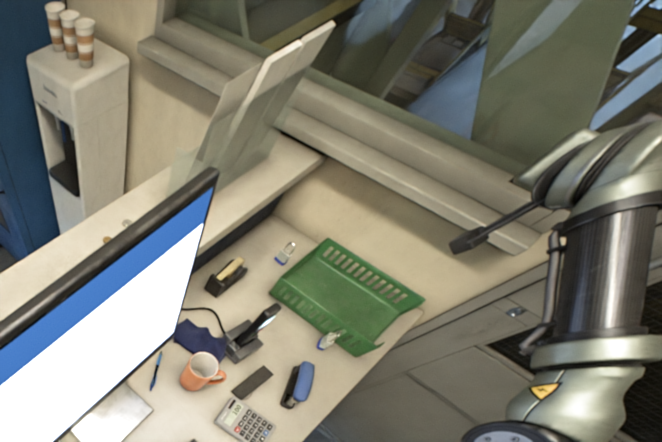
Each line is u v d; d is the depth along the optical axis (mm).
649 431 607
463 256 638
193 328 750
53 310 268
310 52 492
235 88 449
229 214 619
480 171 555
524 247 532
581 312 246
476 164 563
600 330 237
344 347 715
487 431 294
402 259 723
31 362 301
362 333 731
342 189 725
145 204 636
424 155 586
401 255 719
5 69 986
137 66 923
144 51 824
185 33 767
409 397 945
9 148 1179
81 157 1036
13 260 2026
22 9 906
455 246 365
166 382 703
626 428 630
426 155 584
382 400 1027
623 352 227
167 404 683
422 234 666
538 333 273
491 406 779
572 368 249
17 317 250
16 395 325
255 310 768
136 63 919
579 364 245
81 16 959
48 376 347
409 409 971
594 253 241
